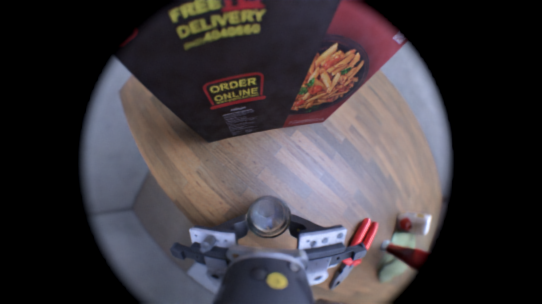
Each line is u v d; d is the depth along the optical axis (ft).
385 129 0.773
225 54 0.188
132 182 2.451
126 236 1.777
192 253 0.258
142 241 2.228
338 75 0.296
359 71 0.265
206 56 0.177
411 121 0.867
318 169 0.676
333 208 0.650
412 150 0.793
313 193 0.656
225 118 0.455
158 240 2.746
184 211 0.594
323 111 0.561
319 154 0.688
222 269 0.211
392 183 0.707
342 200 0.660
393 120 0.807
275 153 0.672
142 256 1.804
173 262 2.628
